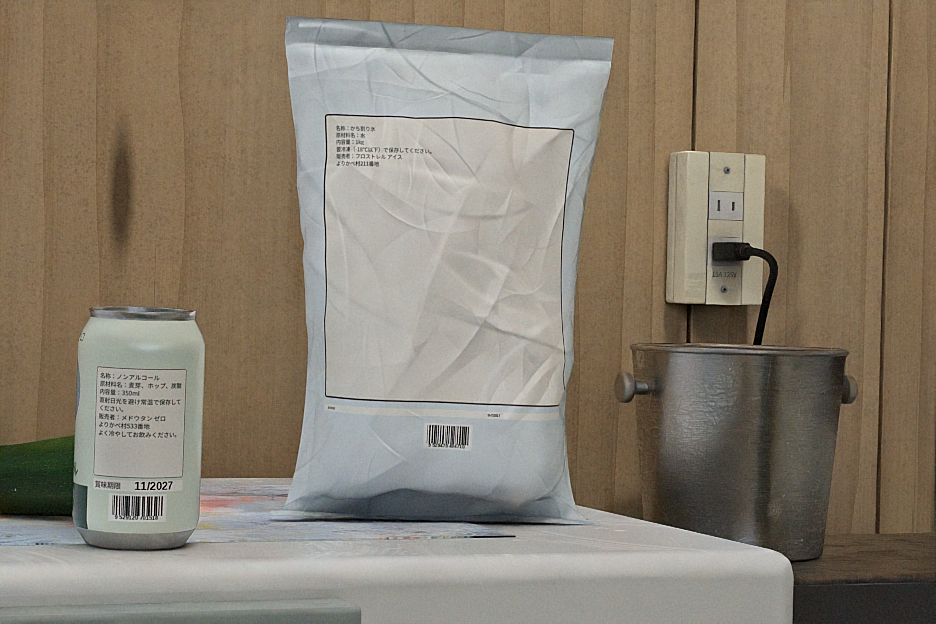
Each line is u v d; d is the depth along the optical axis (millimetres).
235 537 1297
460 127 1395
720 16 1944
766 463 1685
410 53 1411
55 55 1746
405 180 1386
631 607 1272
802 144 1974
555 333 1413
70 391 1755
